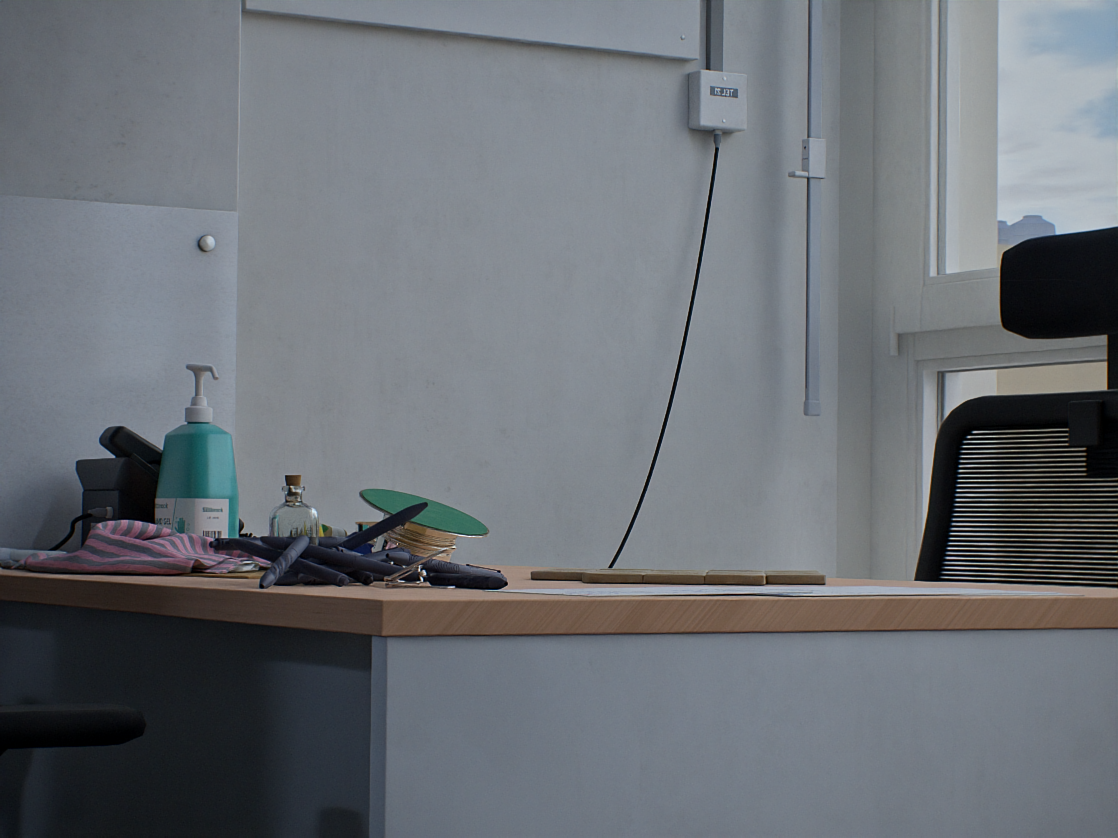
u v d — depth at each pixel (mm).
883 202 4198
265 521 3706
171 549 2608
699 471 4054
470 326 3870
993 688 2094
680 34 4034
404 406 3815
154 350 3526
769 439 4117
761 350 4115
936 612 2064
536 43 3931
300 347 3739
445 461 3845
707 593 2030
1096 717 2144
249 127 3710
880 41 4217
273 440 3715
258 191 3714
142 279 3520
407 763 1845
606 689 1924
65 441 3463
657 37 4014
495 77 3901
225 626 2315
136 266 3517
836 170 4192
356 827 2075
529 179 3924
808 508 4149
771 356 4123
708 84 4040
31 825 2751
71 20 3505
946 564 3491
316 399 3749
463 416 3861
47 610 2726
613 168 3994
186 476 3196
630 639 1935
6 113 3459
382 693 1843
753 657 1986
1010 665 2103
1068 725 2130
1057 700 2125
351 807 2084
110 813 2550
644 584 2412
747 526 4094
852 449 4193
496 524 3882
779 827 1993
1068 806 2127
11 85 3463
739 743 1978
